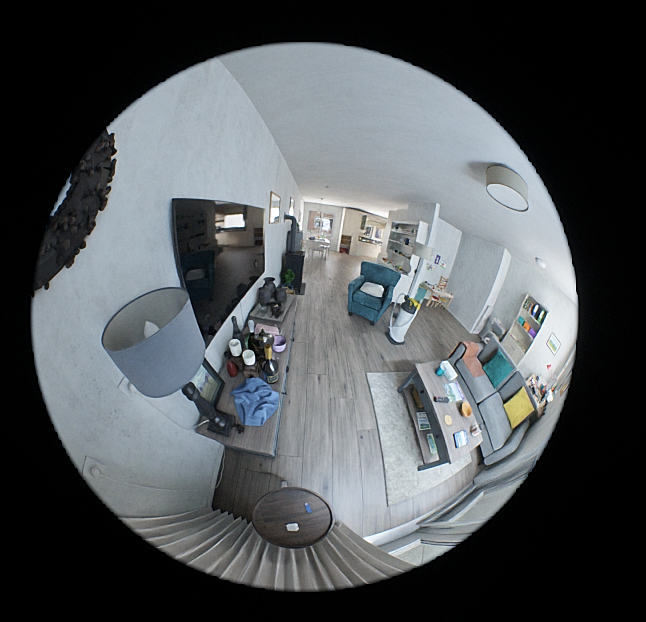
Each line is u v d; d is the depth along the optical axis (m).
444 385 1.014
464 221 1.808
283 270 3.513
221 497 0.507
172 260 0.460
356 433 1.113
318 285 3.731
